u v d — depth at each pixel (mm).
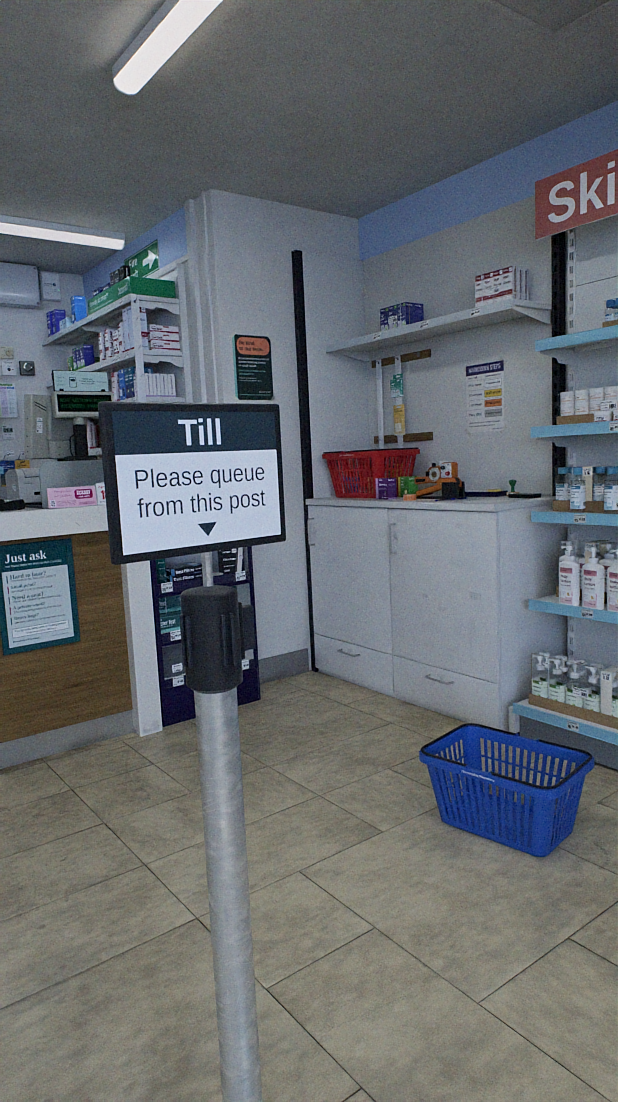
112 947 1661
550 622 2919
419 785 2397
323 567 3557
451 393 3328
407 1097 1237
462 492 3060
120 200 3303
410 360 3495
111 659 2910
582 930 1642
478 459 3245
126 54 2111
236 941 859
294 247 3497
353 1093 1251
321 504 3492
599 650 2826
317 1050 1345
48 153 2778
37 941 1695
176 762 2677
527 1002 1436
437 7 1984
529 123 2721
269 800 2342
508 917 1700
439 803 2134
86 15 1945
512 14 2028
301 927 1700
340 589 3468
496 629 2724
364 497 3416
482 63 2283
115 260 4113
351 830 2130
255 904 1796
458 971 1531
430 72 2322
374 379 3734
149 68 2091
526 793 1886
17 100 2371
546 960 1551
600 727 2430
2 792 2496
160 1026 1420
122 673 2942
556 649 2958
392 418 3660
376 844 2046
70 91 2331
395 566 3136
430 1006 1438
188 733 2960
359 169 3079
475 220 3108
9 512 2579
